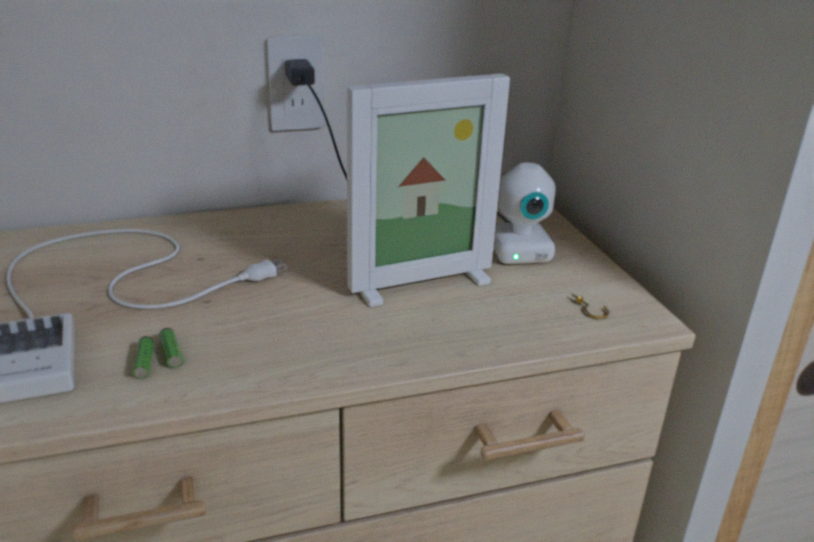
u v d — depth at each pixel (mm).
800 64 683
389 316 802
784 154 713
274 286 848
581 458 839
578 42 1043
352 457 738
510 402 766
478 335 776
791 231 741
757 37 728
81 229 955
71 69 899
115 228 961
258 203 1049
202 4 907
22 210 959
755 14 727
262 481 719
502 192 884
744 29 743
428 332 778
